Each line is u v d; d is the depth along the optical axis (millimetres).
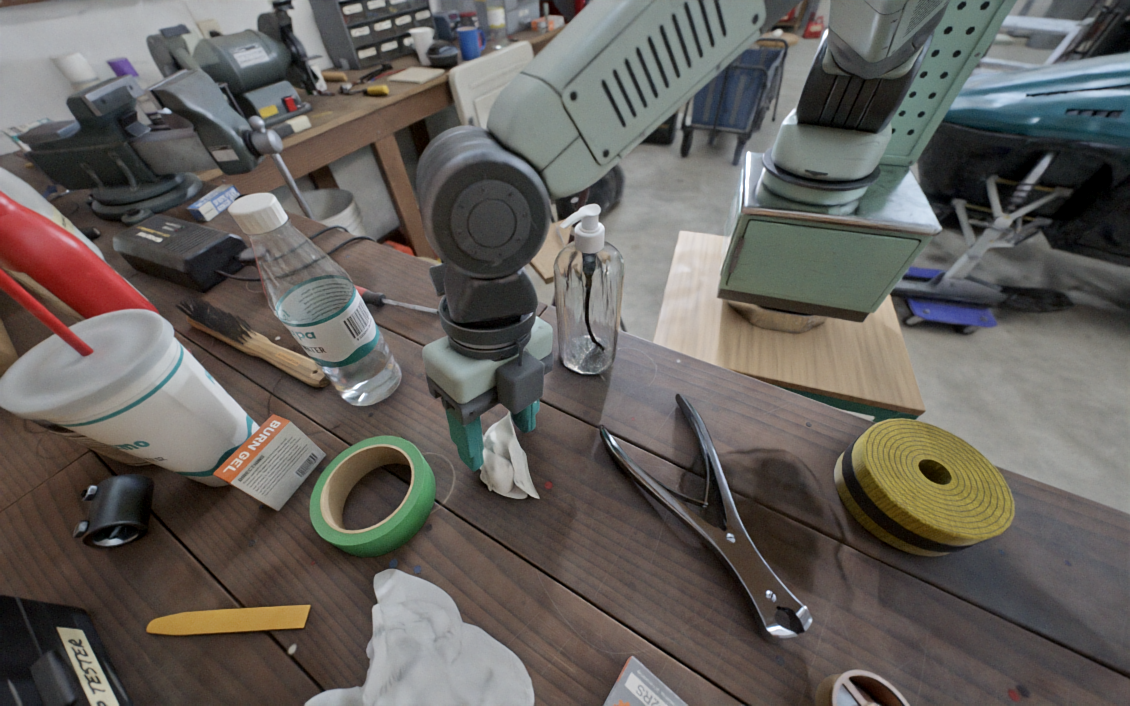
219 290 593
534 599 307
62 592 327
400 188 1494
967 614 288
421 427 416
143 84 1147
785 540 325
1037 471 1296
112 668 284
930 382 1547
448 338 283
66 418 266
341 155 1259
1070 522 325
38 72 1041
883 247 565
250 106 1126
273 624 301
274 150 767
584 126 200
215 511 366
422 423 419
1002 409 1454
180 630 301
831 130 538
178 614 308
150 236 599
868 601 296
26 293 248
